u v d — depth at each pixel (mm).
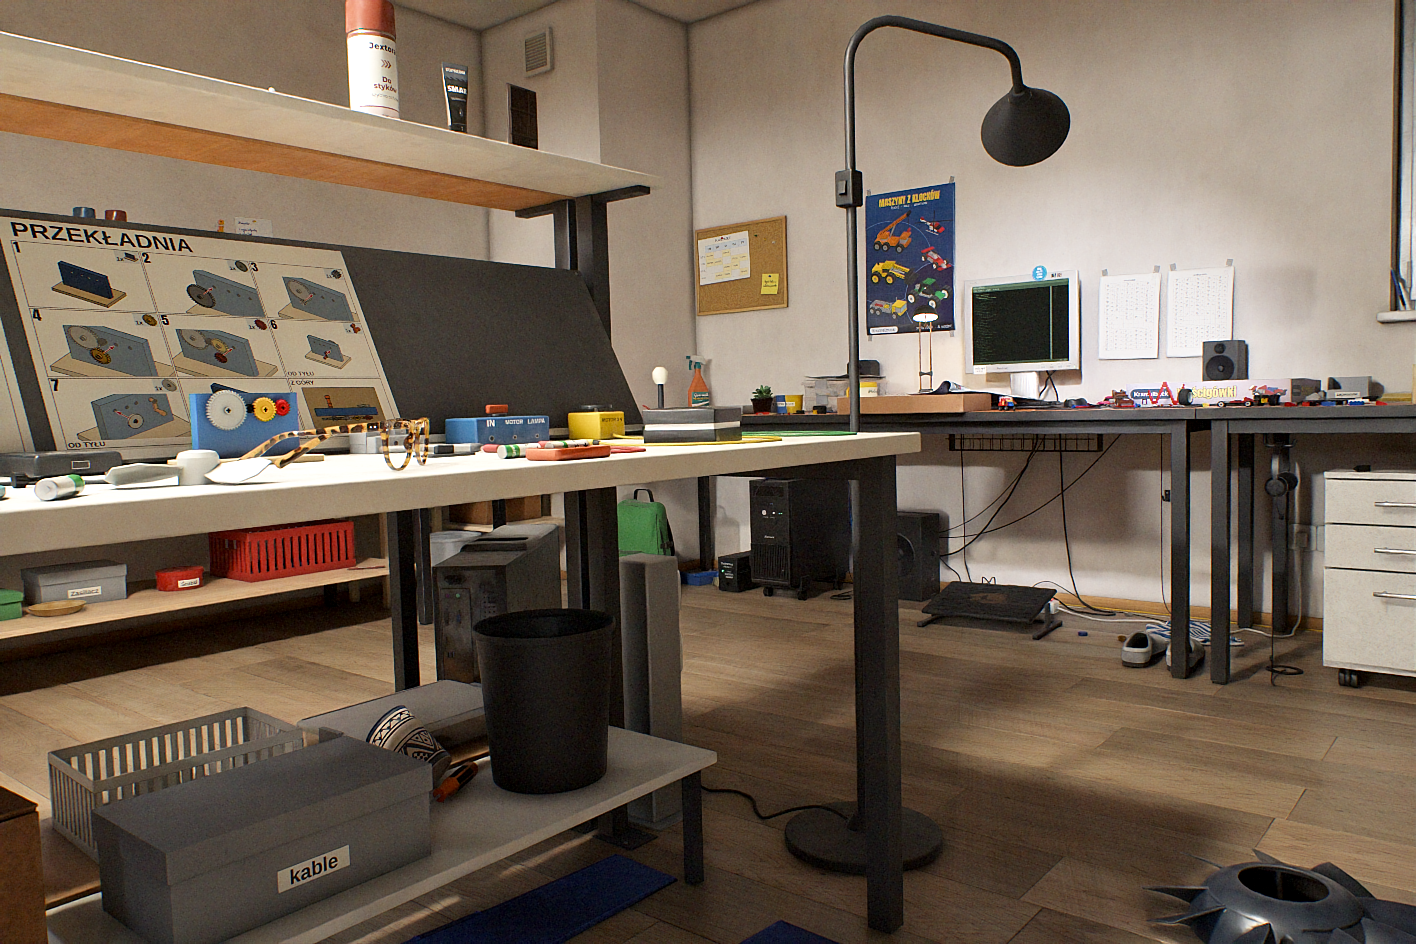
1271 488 2680
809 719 2586
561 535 4772
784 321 4633
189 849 1108
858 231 4363
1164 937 1512
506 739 1549
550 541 2591
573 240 1877
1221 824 1898
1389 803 1971
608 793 1546
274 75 4115
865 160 4319
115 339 1182
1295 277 3356
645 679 1949
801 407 3891
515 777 1552
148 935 1143
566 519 1924
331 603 4255
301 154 1491
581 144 4516
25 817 994
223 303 1302
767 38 4585
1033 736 2412
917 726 2508
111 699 2949
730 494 4897
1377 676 2828
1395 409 2471
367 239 4448
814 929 1562
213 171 3939
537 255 4743
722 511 4935
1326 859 1746
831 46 4383
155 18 3767
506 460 1047
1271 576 3461
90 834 1361
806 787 2135
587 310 1802
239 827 1152
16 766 2399
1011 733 2438
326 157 1513
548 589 2551
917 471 4266
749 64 4656
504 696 1538
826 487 4216
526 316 1685
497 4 4556
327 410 1336
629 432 1721
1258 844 1810
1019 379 3783
